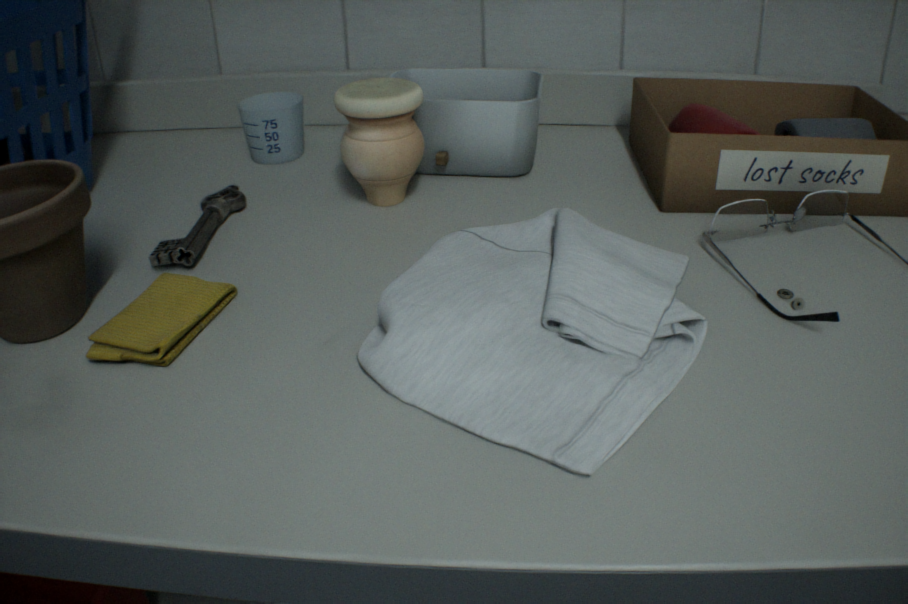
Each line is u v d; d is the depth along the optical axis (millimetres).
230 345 465
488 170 677
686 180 598
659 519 338
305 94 806
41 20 562
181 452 382
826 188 596
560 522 339
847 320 473
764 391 414
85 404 416
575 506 347
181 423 402
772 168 589
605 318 442
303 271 543
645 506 345
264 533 335
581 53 798
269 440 390
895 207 602
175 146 789
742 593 318
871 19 748
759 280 519
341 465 374
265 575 332
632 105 728
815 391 412
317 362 448
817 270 530
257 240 588
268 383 432
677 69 798
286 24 800
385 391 424
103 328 463
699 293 506
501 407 401
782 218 605
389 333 424
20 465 372
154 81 807
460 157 673
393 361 420
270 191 671
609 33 784
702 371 432
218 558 328
